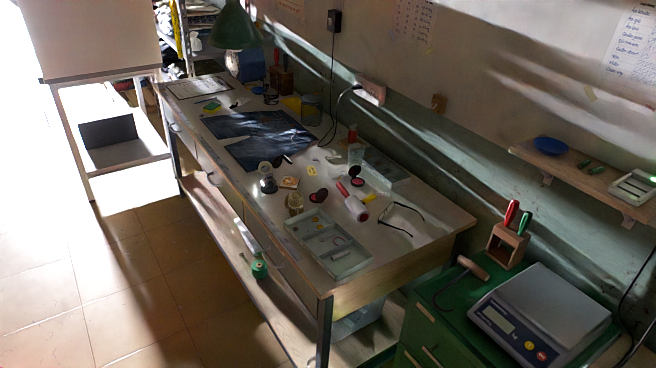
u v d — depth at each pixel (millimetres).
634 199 943
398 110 1724
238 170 1717
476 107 1395
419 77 1573
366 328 1869
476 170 1470
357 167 1686
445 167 1592
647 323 1128
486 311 1145
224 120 2068
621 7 974
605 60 1032
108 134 2890
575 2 1052
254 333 2012
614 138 1066
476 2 1284
